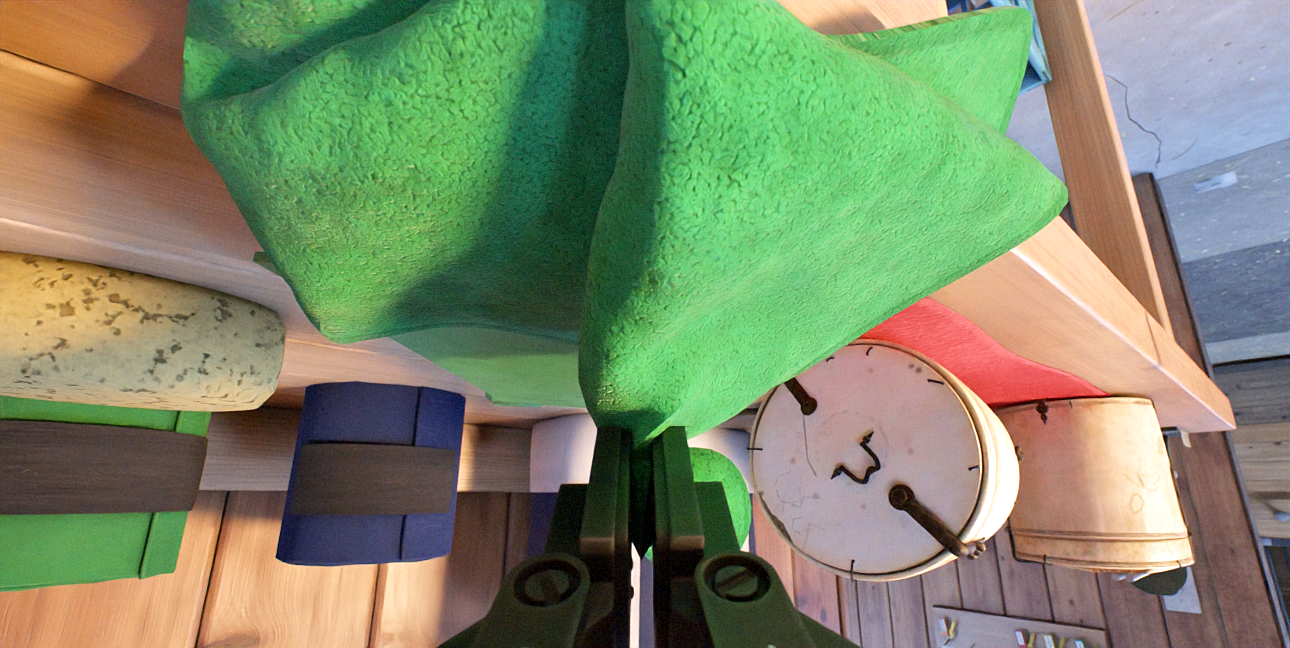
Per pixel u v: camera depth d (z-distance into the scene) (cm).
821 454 26.3
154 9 8.8
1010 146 11.0
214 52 9.0
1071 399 41.8
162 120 11.3
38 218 15.4
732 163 7.8
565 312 14.0
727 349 12.0
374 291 12.0
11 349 16.6
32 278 17.2
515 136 8.8
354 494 34.8
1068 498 40.6
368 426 36.7
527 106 8.5
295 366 32.8
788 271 10.7
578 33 7.8
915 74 10.5
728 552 8.3
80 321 17.6
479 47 7.6
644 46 7.1
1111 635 155.3
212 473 43.8
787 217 8.9
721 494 10.7
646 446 11.2
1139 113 141.9
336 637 48.7
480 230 10.4
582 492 10.7
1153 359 31.7
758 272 10.0
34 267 17.3
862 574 23.9
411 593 53.4
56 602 38.6
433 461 38.1
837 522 25.1
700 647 7.7
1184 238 210.5
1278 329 324.8
